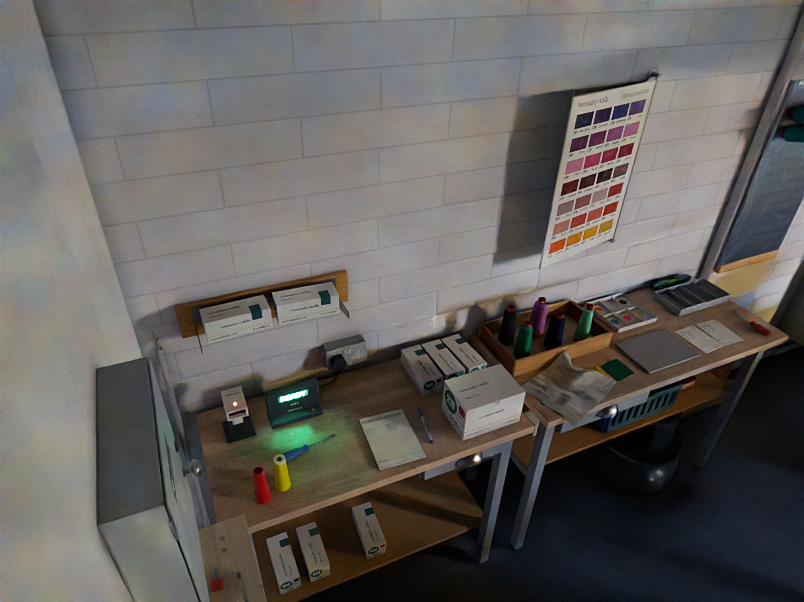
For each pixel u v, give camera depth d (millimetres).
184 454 1797
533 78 1672
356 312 1875
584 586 2219
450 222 1835
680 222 2348
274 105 1401
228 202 1486
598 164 1869
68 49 1164
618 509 2518
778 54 2052
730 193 2385
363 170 1601
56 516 508
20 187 659
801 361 3416
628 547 2363
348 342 1898
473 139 1700
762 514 2510
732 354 2115
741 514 2508
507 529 2422
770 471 2712
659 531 2429
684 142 2094
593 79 1766
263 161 1467
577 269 2232
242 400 1640
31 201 699
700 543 2385
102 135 1277
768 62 2053
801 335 3157
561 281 2231
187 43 1249
